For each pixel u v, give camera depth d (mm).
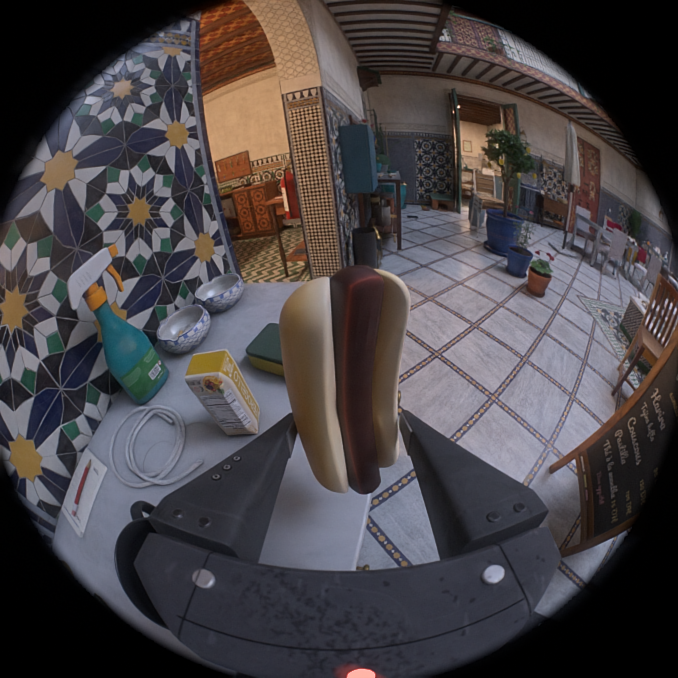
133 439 247
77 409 224
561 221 3679
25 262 111
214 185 505
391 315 111
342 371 114
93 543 108
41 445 132
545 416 984
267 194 3317
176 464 228
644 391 305
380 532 766
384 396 136
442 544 59
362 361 112
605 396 902
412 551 677
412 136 3784
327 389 106
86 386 249
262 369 332
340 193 1743
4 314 82
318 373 99
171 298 445
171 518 52
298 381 106
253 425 249
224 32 771
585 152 2141
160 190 352
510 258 2073
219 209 547
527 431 957
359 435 134
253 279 2571
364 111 2884
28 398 126
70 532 99
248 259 3090
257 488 77
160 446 245
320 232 1857
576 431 840
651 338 574
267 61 1833
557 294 1835
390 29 1164
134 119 207
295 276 2483
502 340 1477
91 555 90
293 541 167
